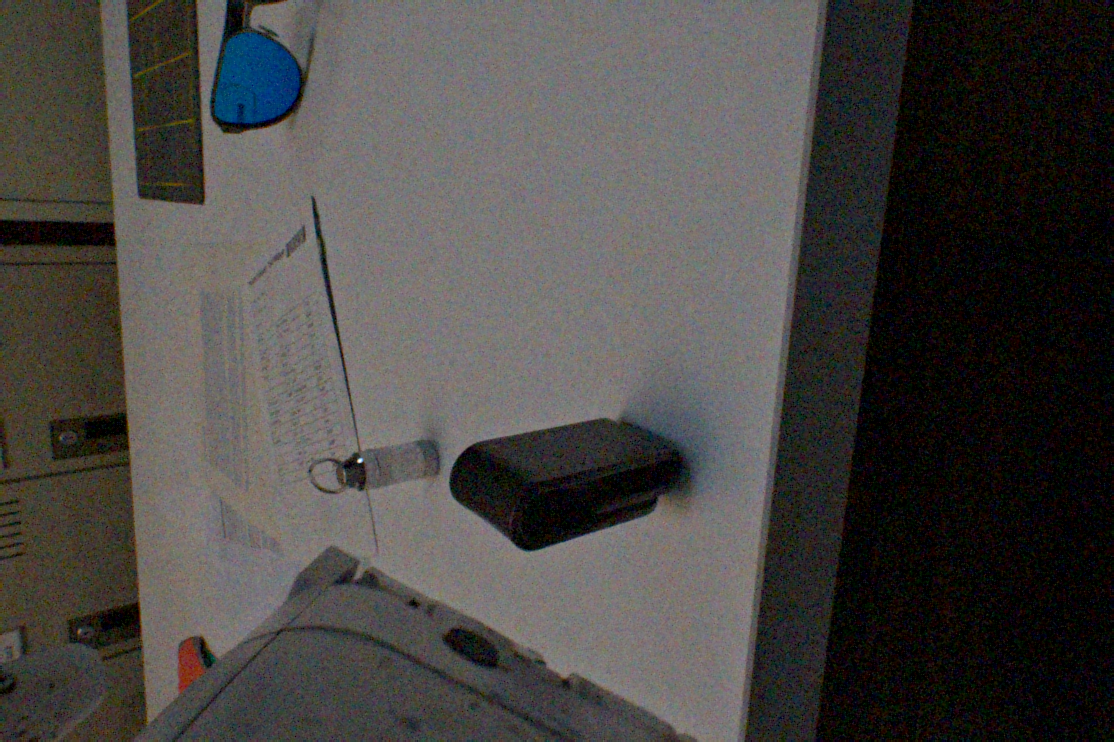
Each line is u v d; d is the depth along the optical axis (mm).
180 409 731
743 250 222
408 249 370
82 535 1076
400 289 380
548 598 309
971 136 861
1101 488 796
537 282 296
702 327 236
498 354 321
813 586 272
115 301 1060
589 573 288
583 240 274
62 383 1033
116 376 1074
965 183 870
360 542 440
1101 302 781
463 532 355
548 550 306
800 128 204
